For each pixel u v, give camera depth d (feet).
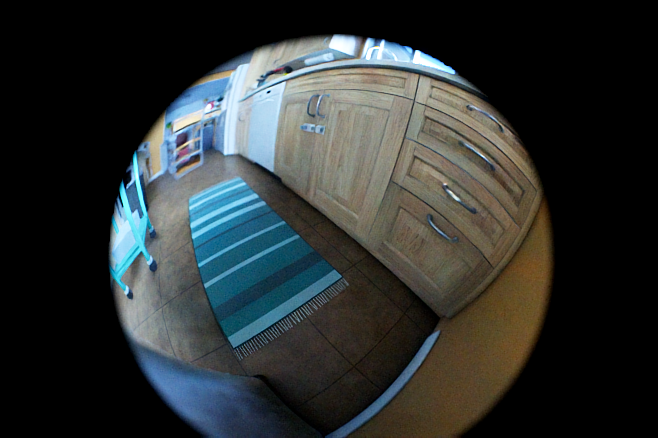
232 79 2.084
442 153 1.042
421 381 1.012
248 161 4.892
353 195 2.148
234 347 1.407
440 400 0.527
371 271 2.473
